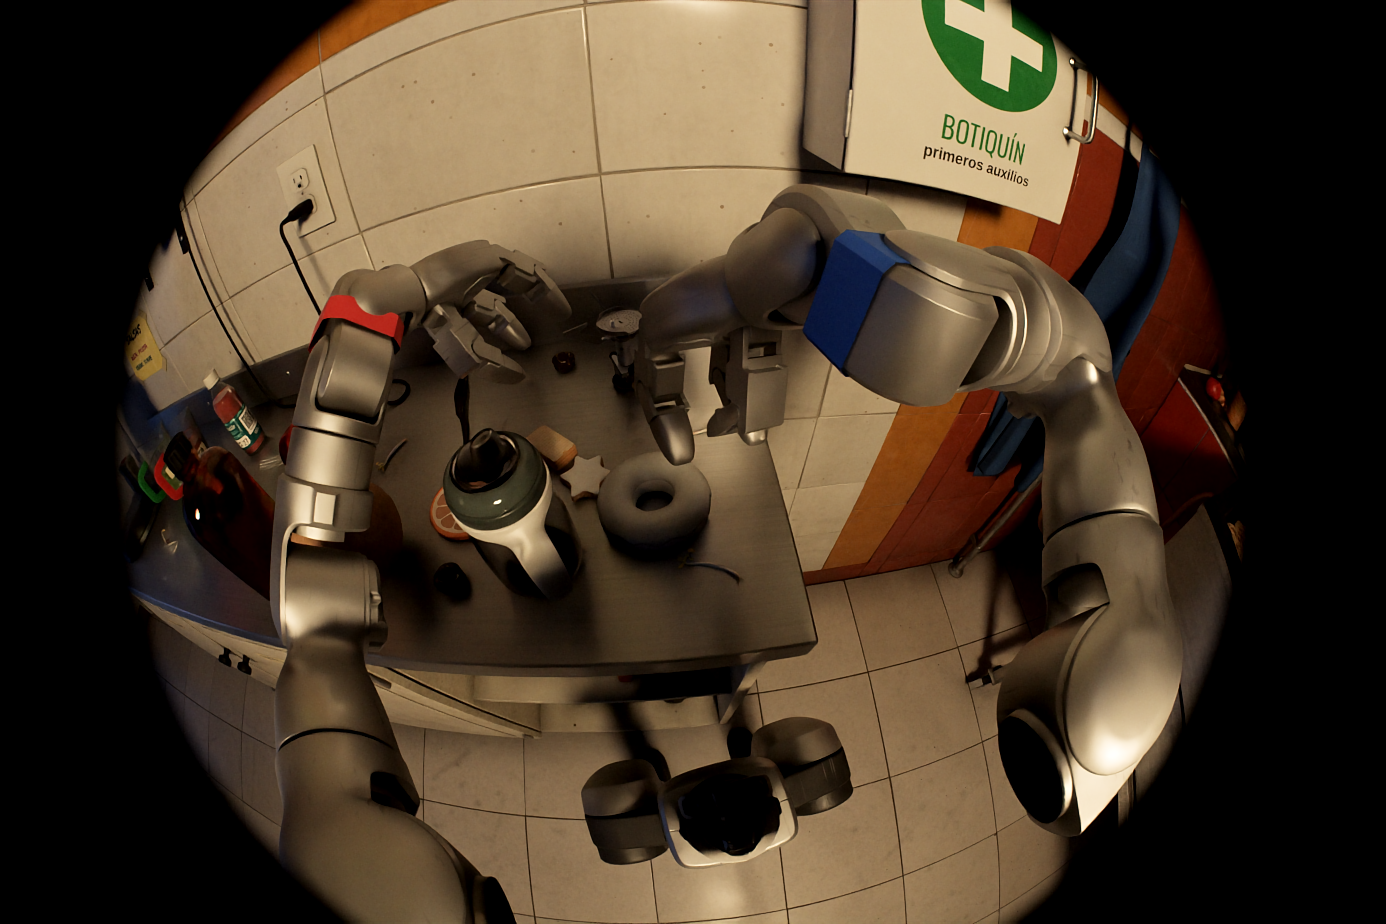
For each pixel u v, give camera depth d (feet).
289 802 0.240
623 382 1.559
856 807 2.814
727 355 0.939
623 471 1.226
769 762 1.230
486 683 2.148
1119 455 0.395
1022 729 0.366
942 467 2.890
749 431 0.774
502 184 1.285
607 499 1.167
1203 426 1.902
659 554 1.177
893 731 3.227
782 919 2.167
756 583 1.114
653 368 0.869
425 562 1.160
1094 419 0.459
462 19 0.740
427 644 1.000
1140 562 0.323
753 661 1.070
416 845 0.263
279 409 1.694
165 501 1.297
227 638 1.197
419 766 3.017
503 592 1.106
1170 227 0.843
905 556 4.042
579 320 1.736
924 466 2.856
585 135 1.194
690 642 1.020
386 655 0.968
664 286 0.719
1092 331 0.462
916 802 2.742
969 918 1.698
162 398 1.468
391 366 0.717
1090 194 1.200
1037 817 0.298
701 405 1.537
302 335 1.560
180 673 2.810
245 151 0.752
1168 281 1.459
